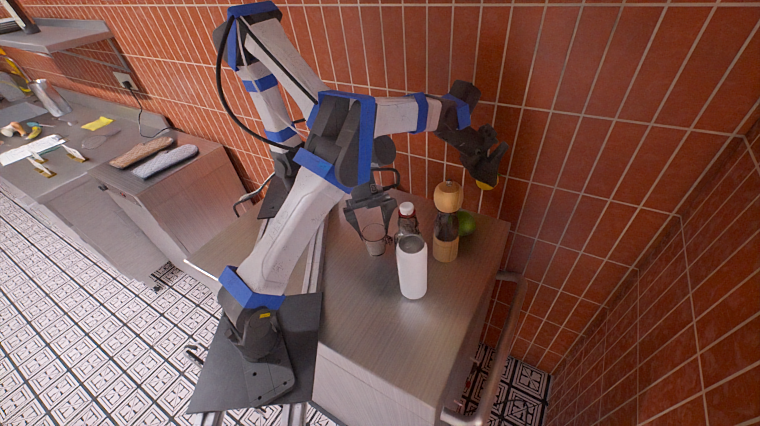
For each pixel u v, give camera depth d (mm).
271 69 570
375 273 673
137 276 1879
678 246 692
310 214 450
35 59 2282
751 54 516
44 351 1777
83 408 1529
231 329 472
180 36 1251
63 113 2166
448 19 714
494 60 720
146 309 1932
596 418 818
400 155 1058
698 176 662
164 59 1416
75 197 1521
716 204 599
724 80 551
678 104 604
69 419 1497
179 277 2102
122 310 1941
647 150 679
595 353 993
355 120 415
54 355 1753
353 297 633
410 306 607
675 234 725
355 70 931
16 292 2126
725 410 416
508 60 705
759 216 474
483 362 1529
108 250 1708
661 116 629
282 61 519
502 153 663
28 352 1781
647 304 747
